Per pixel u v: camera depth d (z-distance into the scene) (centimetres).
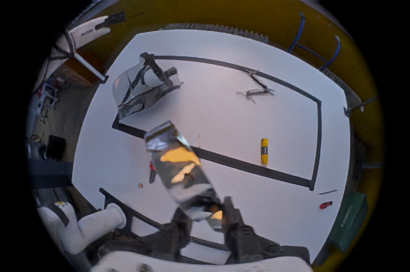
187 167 7.0
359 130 104.2
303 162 41.0
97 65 151.7
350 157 118.0
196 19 78.7
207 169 43.3
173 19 80.3
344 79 63.0
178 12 71.0
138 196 43.1
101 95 52.7
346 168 37.7
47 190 71.9
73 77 129.6
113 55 142.9
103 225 27.3
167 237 5.6
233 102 46.4
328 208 35.9
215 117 45.9
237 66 49.0
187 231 7.2
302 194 39.0
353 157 116.9
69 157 150.7
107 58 150.2
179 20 81.5
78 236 15.1
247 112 45.5
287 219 37.9
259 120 44.7
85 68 127.2
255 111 45.3
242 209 40.3
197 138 45.1
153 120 47.3
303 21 32.6
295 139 42.7
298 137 42.7
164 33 57.1
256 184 41.3
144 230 40.7
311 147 41.6
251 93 46.1
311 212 37.0
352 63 39.5
